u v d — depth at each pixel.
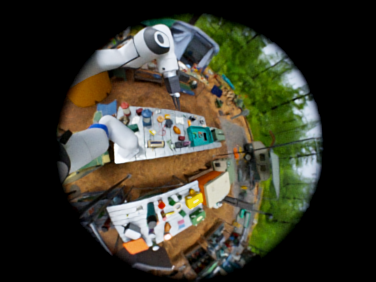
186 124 0.959
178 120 0.879
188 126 0.971
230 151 2.992
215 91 3.384
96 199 0.187
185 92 2.090
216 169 1.581
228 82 5.071
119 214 0.324
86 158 0.098
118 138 0.239
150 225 0.273
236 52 4.470
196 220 0.609
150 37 0.062
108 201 0.371
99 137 0.143
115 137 0.233
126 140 0.258
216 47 1.498
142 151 0.597
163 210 0.535
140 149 0.589
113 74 0.757
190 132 0.952
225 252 0.737
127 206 0.388
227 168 1.340
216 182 0.942
